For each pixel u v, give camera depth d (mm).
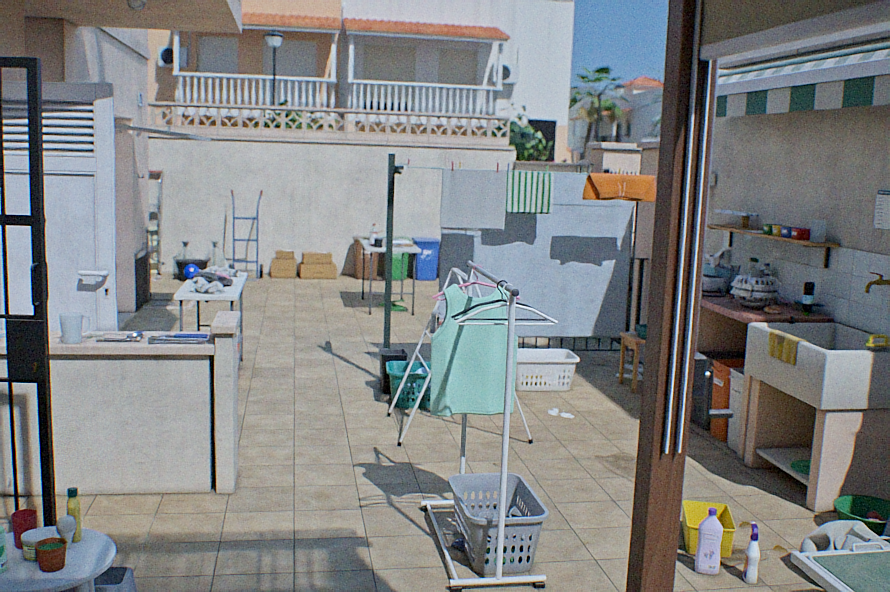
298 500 4434
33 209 3013
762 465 5156
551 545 4018
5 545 2507
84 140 4459
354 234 12808
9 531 3883
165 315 9247
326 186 12630
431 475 4863
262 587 3519
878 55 4576
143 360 4318
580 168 8984
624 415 6171
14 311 4595
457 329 4036
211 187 12361
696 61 1883
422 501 4360
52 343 4240
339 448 5254
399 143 12682
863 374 4389
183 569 3639
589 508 4470
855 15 1340
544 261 7128
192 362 4360
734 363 5782
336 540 3987
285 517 4218
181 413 4391
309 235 12700
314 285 11771
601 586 3636
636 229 8012
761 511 4494
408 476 4834
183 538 3935
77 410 4302
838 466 4474
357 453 5178
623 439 5626
